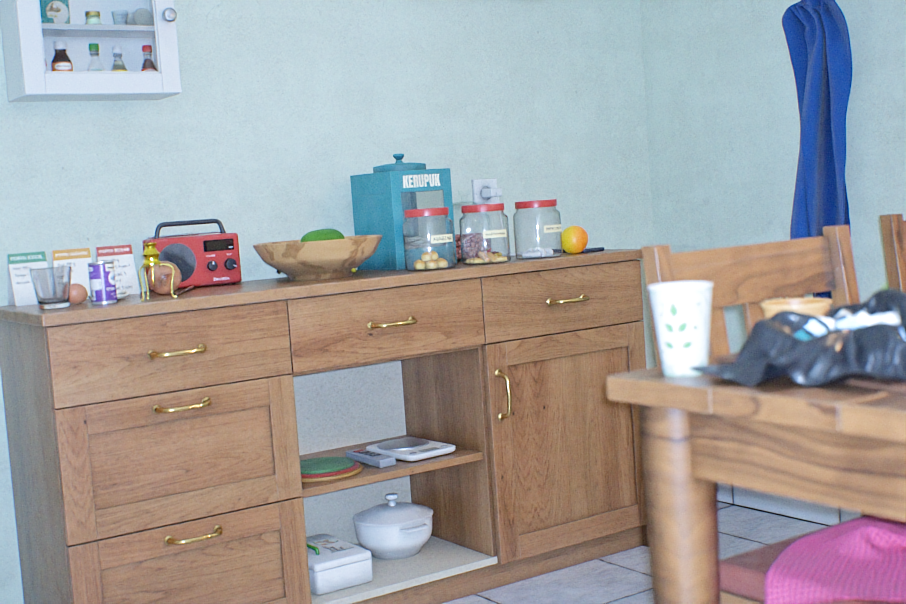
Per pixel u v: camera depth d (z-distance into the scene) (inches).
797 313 59.35
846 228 76.47
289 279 118.58
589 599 116.46
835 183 129.21
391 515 121.60
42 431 99.16
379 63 130.81
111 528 98.27
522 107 141.57
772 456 54.59
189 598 102.44
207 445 102.99
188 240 114.44
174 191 118.44
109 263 101.07
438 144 135.25
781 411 51.36
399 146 132.46
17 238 110.33
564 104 145.02
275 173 124.35
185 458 101.93
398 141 132.37
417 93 133.57
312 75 126.41
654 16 149.41
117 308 97.60
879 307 55.92
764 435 54.86
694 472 58.82
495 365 119.08
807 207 127.57
